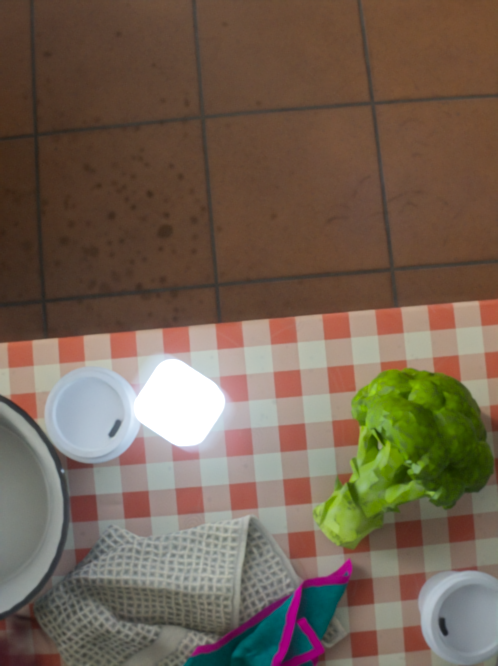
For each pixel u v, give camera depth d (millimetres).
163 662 929
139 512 956
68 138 1793
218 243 1771
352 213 1772
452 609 839
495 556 947
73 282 1768
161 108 1796
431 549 948
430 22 1805
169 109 1795
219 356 969
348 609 944
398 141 1784
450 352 966
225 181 1781
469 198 1772
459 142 1782
